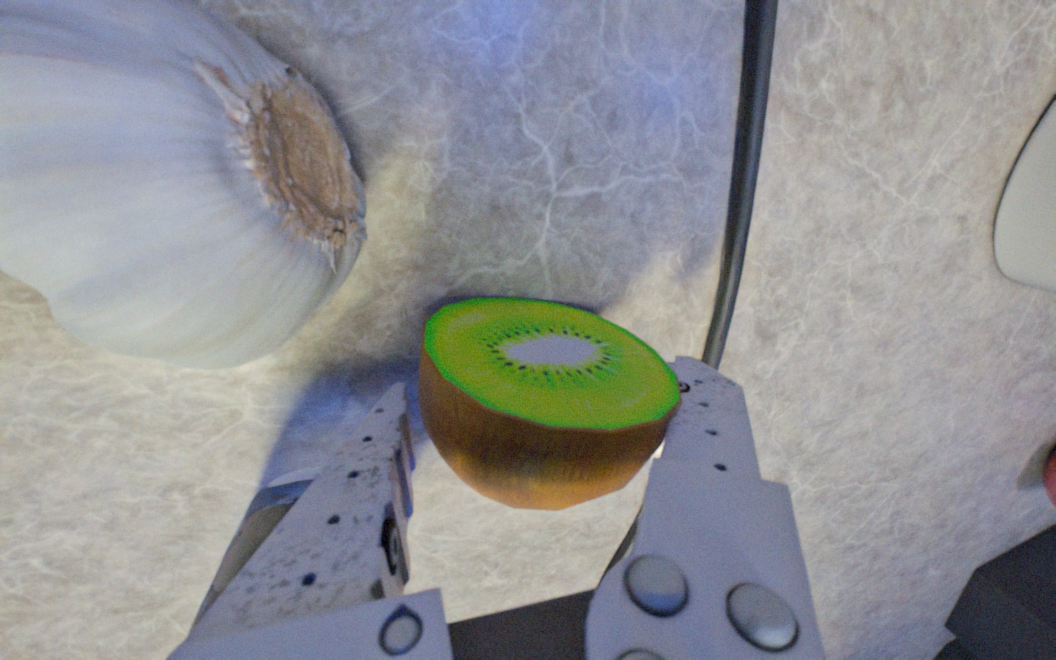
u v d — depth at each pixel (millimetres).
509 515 158
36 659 125
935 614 393
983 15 124
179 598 130
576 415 75
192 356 61
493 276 114
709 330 145
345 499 72
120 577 121
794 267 146
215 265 52
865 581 300
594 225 116
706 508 55
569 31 94
